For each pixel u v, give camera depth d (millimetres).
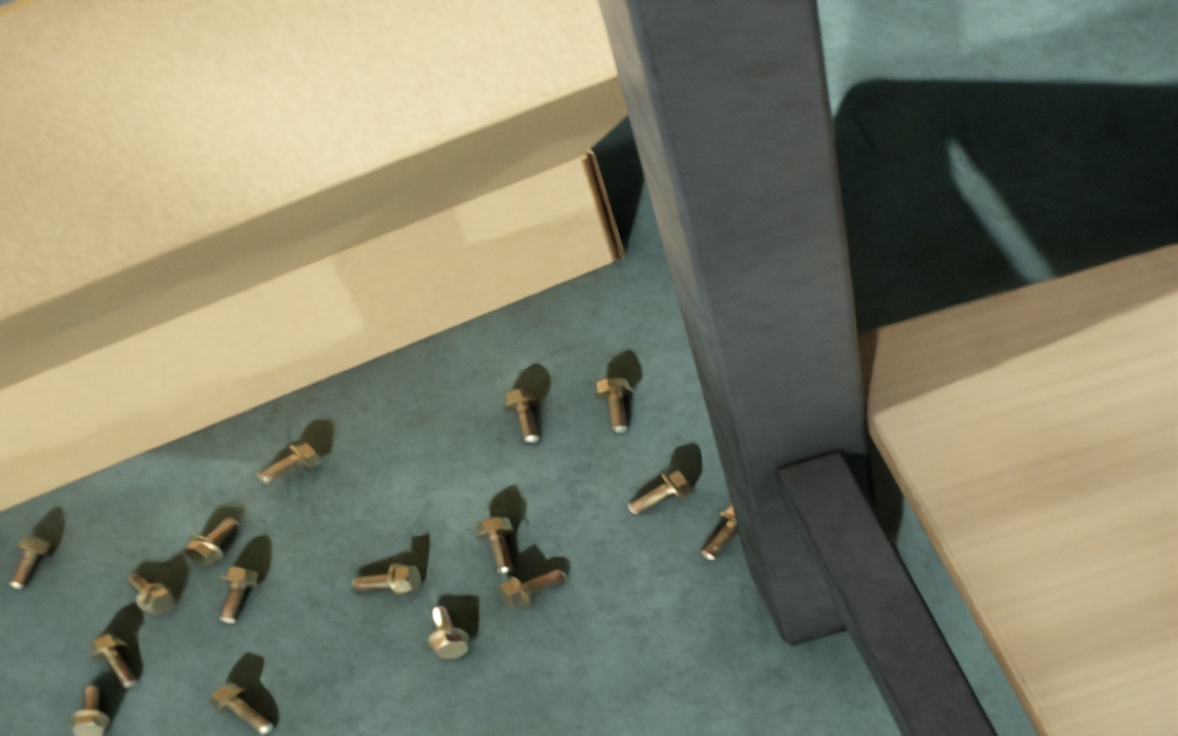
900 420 625
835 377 598
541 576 824
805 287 548
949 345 642
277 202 547
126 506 894
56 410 859
